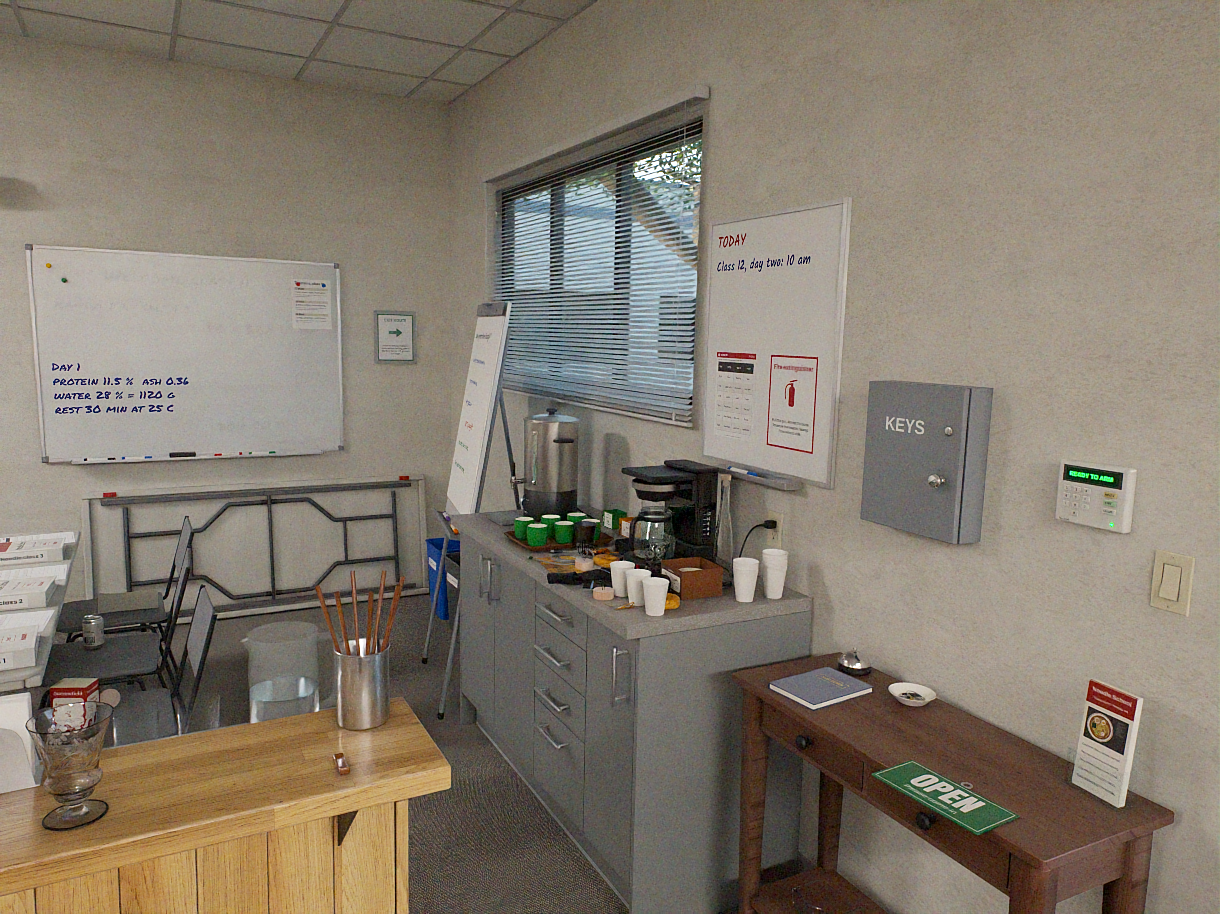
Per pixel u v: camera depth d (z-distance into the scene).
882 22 2.267
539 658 2.938
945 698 2.186
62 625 3.560
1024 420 1.953
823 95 2.468
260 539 5.109
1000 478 2.014
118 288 4.663
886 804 1.872
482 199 4.913
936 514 2.066
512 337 4.522
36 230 4.479
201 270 4.830
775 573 2.541
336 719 1.381
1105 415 1.791
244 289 4.941
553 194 4.168
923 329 2.190
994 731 1.988
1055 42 1.854
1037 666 1.956
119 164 4.603
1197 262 1.628
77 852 1.050
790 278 2.607
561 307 4.003
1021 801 1.693
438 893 2.640
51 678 3.039
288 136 4.953
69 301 4.571
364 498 5.386
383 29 4.052
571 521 3.158
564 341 3.951
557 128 4.007
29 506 4.626
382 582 1.424
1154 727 1.738
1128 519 1.745
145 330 4.746
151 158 4.664
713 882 2.556
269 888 1.364
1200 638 1.655
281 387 5.102
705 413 3.035
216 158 4.803
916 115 2.182
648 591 2.368
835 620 2.522
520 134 4.390
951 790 1.718
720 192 2.918
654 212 3.215
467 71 4.664
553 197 3.989
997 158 1.985
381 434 5.422
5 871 1.018
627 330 3.480
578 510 3.654
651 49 3.260
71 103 4.476
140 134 4.628
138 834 1.082
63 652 3.275
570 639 2.710
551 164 4.083
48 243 4.509
